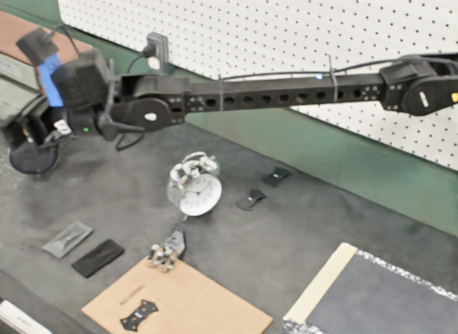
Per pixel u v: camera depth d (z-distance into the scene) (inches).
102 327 41.92
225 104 33.65
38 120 32.64
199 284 45.12
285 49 49.87
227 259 47.49
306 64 49.39
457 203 48.81
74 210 51.66
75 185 54.38
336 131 52.39
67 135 33.45
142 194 53.62
